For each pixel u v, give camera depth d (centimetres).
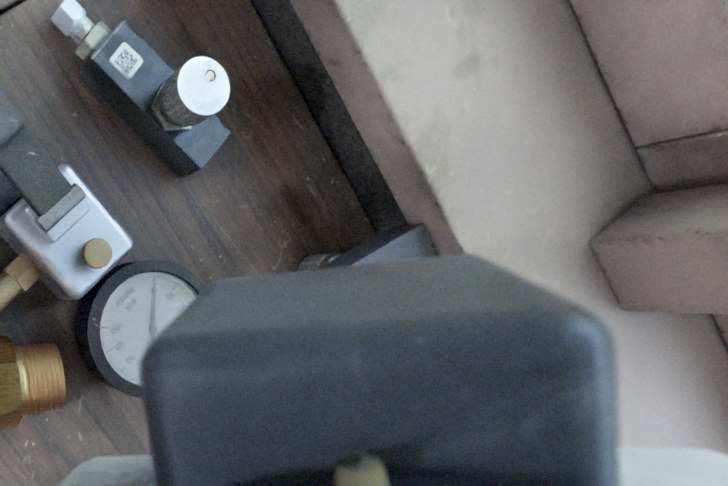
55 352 30.5
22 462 33.3
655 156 33.2
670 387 35.8
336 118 36.3
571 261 33.5
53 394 30.2
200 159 32.6
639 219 32.8
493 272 5.8
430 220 32.2
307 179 37.3
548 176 32.8
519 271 32.6
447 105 30.9
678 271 30.9
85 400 34.1
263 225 36.6
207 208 35.6
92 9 33.2
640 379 35.2
